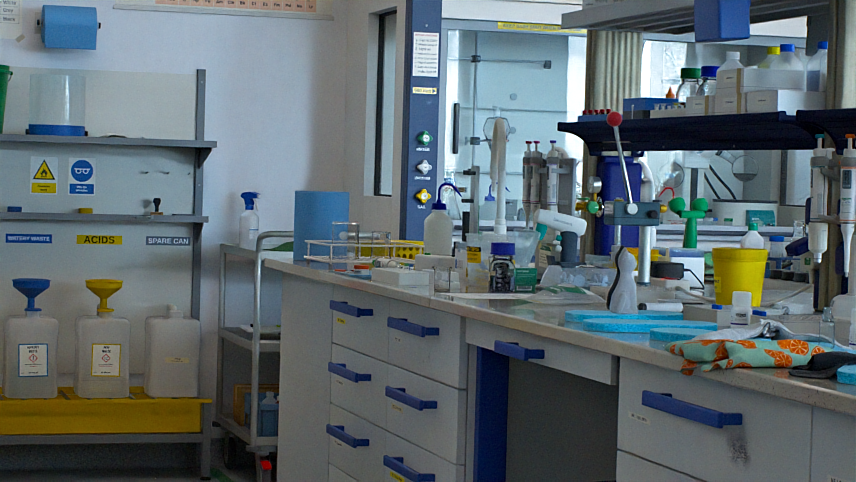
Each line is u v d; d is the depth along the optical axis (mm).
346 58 7393
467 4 6613
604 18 4505
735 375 2509
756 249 3618
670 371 2800
